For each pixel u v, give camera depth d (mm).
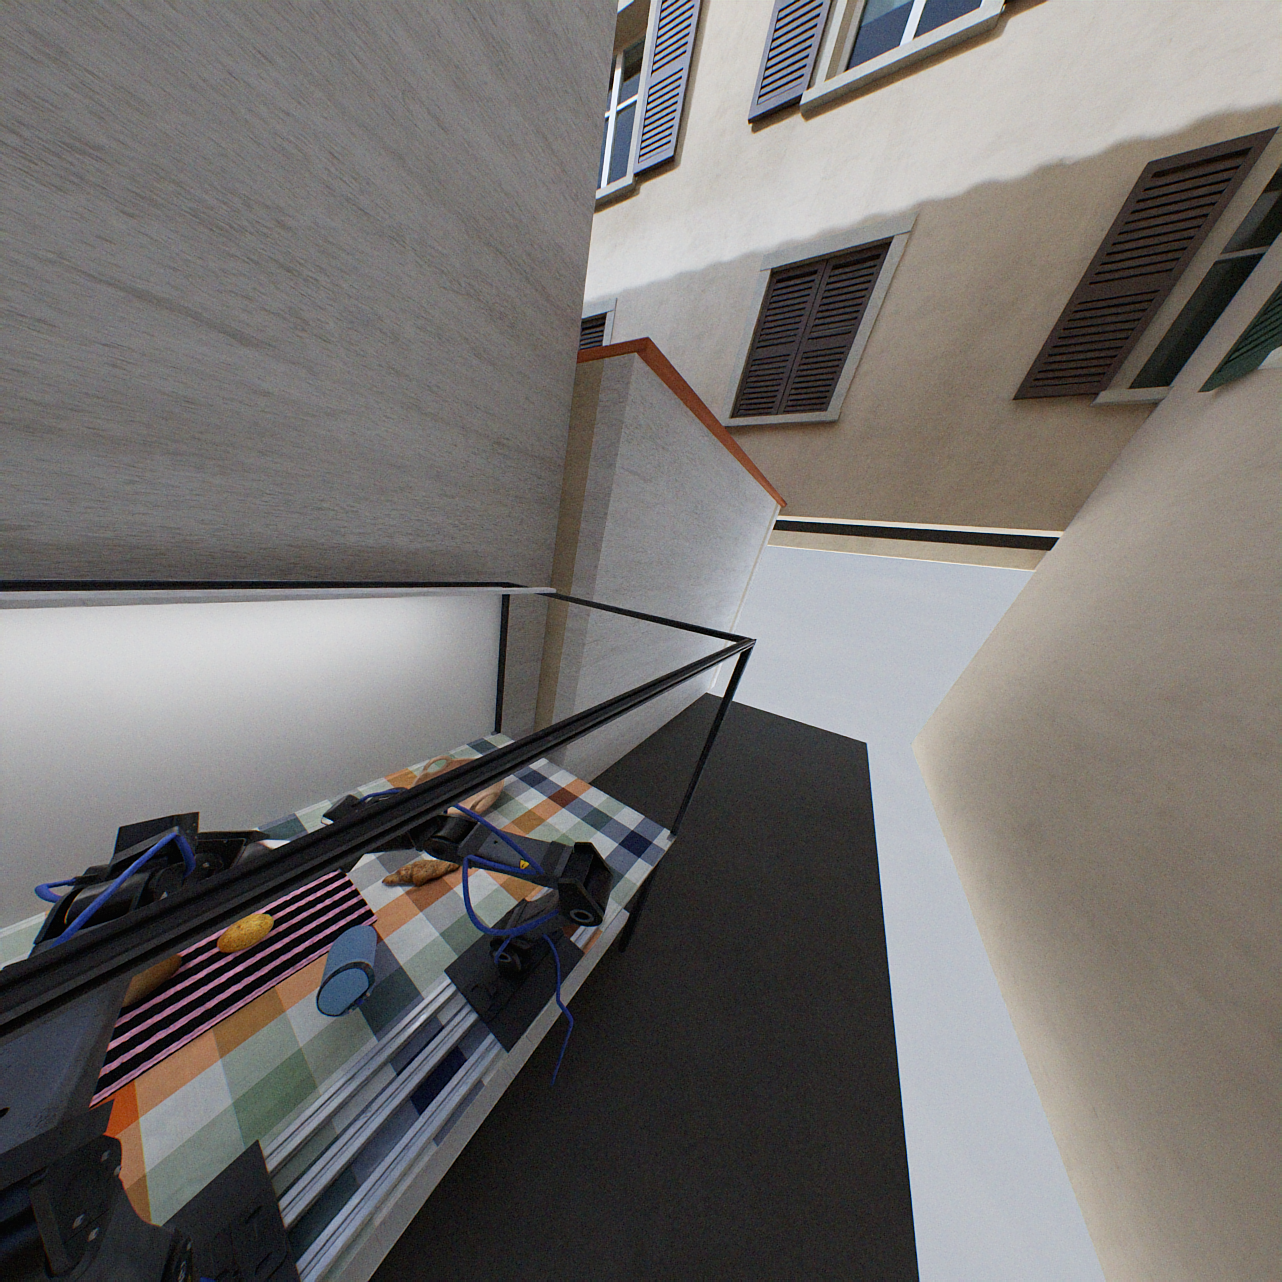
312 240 666
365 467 870
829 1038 1170
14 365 500
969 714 2617
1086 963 1137
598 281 3828
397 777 1174
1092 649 1756
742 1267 769
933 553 6404
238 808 875
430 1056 552
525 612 1522
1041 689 1979
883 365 2829
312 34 582
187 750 756
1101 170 2112
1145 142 2018
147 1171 440
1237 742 1037
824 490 3255
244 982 622
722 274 3229
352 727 1017
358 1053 559
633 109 4374
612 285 3763
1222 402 1711
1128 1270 780
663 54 2995
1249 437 1479
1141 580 1667
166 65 501
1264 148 1824
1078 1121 976
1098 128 2082
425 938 726
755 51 2742
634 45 3268
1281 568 1141
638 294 3651
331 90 618
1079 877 1288
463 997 642
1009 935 1446
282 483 764
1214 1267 687
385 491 925
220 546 728
